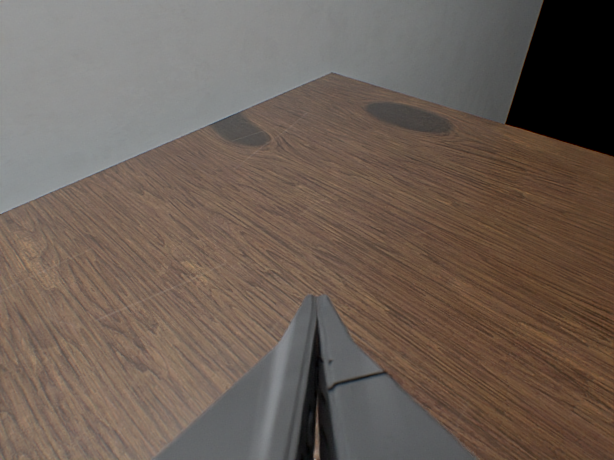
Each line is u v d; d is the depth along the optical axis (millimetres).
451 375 276
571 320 306
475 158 485
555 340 293
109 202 443
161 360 292
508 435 245
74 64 478
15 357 298
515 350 288
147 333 310
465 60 1096
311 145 523
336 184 454
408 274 347
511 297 324
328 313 95
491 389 267
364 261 361
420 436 55
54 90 477
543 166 466
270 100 636
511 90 1409
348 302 326
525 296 325
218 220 412
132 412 264
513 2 1126
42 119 482
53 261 375
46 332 314
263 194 444
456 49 1039
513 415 254
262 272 355
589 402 258
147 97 555
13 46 432
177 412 263
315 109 605
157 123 583
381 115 582
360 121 569
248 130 561
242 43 615
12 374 288
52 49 457
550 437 243
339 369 71
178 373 284
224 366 287
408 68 936
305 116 588
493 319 309
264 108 614
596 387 266
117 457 243
